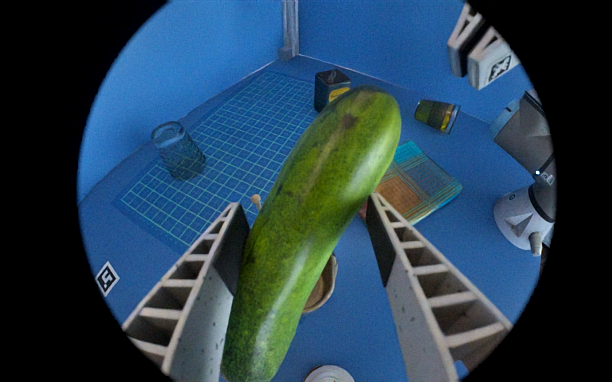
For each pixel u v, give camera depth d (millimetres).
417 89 643
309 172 85
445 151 500
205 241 78
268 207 92
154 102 448
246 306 83
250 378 83
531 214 323
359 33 611
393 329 284
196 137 486
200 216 370
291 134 504
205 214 373
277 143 484
